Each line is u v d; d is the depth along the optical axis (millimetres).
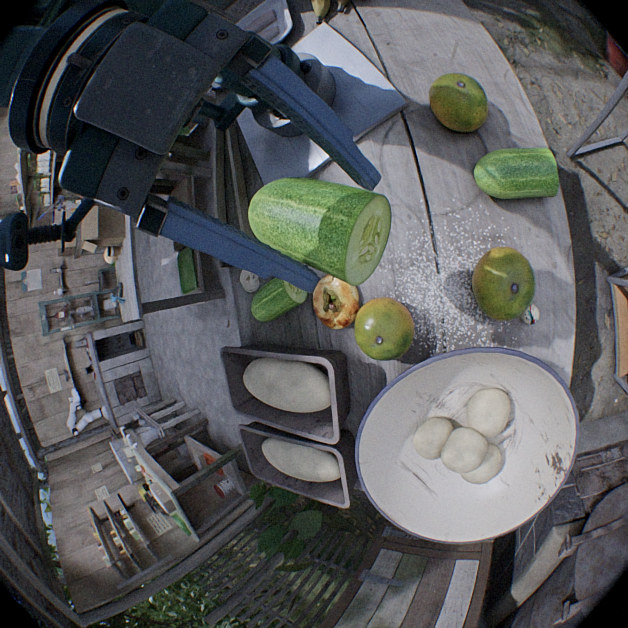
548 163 148
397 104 264
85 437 2351
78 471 1819
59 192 1600
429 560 659
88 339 2351
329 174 356
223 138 468
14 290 1693
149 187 73
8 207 1151
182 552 1150
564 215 180
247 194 456
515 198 205
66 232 306
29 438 1679
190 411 2391
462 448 233
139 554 1015
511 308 203
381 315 290
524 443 221
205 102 295
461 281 280
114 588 604
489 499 235
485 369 244
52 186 1284
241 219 438
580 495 320
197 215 97
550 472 162
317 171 366
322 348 416
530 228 214
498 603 355
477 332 276
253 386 429
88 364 2722
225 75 219
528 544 430
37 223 1885
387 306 293
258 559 2655
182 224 95
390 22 228
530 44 387
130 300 1323
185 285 1868
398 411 305
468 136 233
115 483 1804
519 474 214
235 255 116
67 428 2225
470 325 281
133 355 2895
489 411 232
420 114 260
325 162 348
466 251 270
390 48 248
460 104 186
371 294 354
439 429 277
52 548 2894
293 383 380
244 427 464
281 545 1391
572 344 195
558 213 185
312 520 1358
